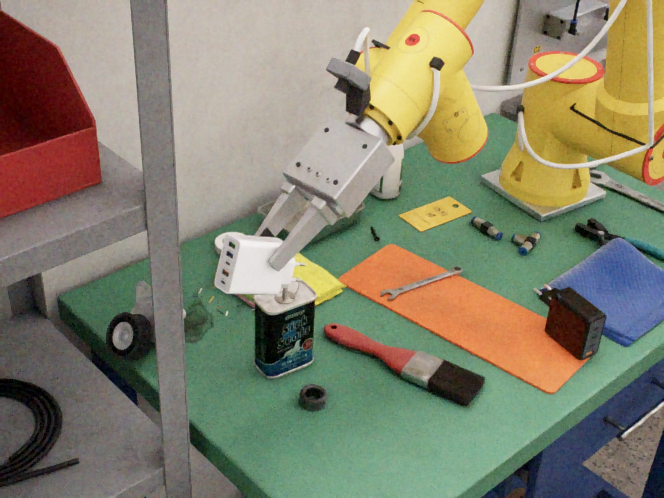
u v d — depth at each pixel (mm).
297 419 1177
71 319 1341
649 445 2287
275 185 1592
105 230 890
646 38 1309
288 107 1531
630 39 1318
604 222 1579
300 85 1527
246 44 1413
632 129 1403
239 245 1026
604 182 1672
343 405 1201
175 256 962
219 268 1052
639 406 1528
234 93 1440
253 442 1143
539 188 1576
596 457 2247
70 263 1372
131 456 1116
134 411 1176
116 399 1191
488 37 1811
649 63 1286
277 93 1501
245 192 1551
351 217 1520
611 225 1572
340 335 1287
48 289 1366
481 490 1130
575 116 1479
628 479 2196
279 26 1441
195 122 1413
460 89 1134
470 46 1111
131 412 1174
